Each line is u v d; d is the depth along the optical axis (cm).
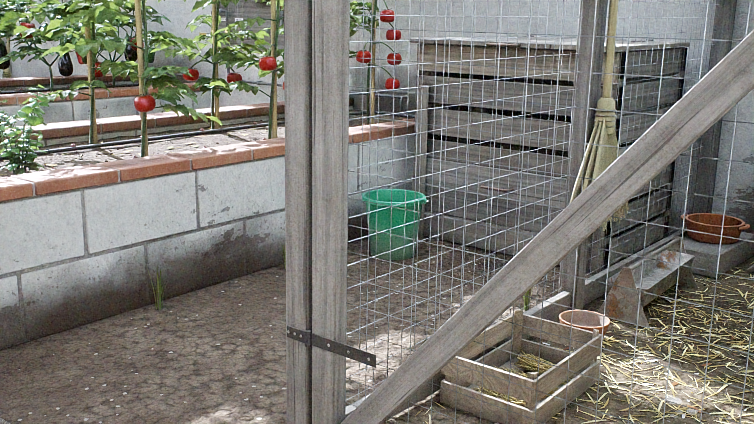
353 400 198.8
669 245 276.9
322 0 141.7
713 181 339.8
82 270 239.6
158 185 255.1
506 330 217.4
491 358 213.1
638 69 297.1
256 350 226.7
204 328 241.5
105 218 242.4
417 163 337.8
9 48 649.0
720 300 273.5
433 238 341.7
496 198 318.5
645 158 111.7
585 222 118.7
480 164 322.5
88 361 218.1
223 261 280.8
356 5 370.5
